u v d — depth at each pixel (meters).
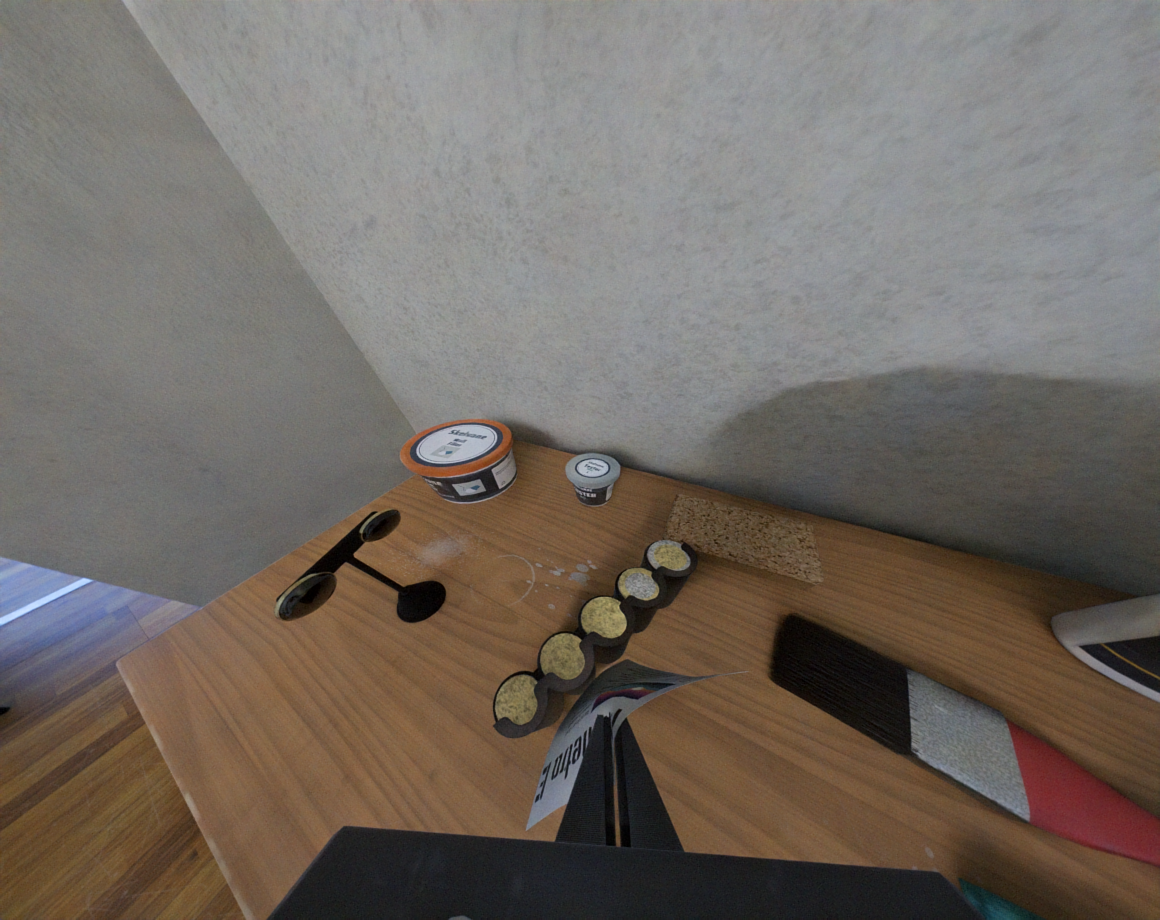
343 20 0.189
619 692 0.104
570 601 0.226
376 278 0.344
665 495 0.317
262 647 0.209
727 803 0.140
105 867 0.439
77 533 0.311
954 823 0.132
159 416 0.330
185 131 0.285
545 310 0.276
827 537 0.263
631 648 0.197
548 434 0.416
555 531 0.283
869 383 0.205
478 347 0.352
